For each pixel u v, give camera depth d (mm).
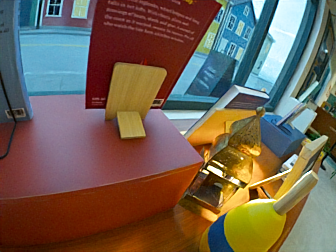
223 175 531
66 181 174
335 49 1666
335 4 879
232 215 235
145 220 341
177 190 317
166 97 321
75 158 207
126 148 257
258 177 586
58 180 170
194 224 362
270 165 688
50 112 270
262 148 811
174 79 284
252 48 905
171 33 201
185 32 206
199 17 189
